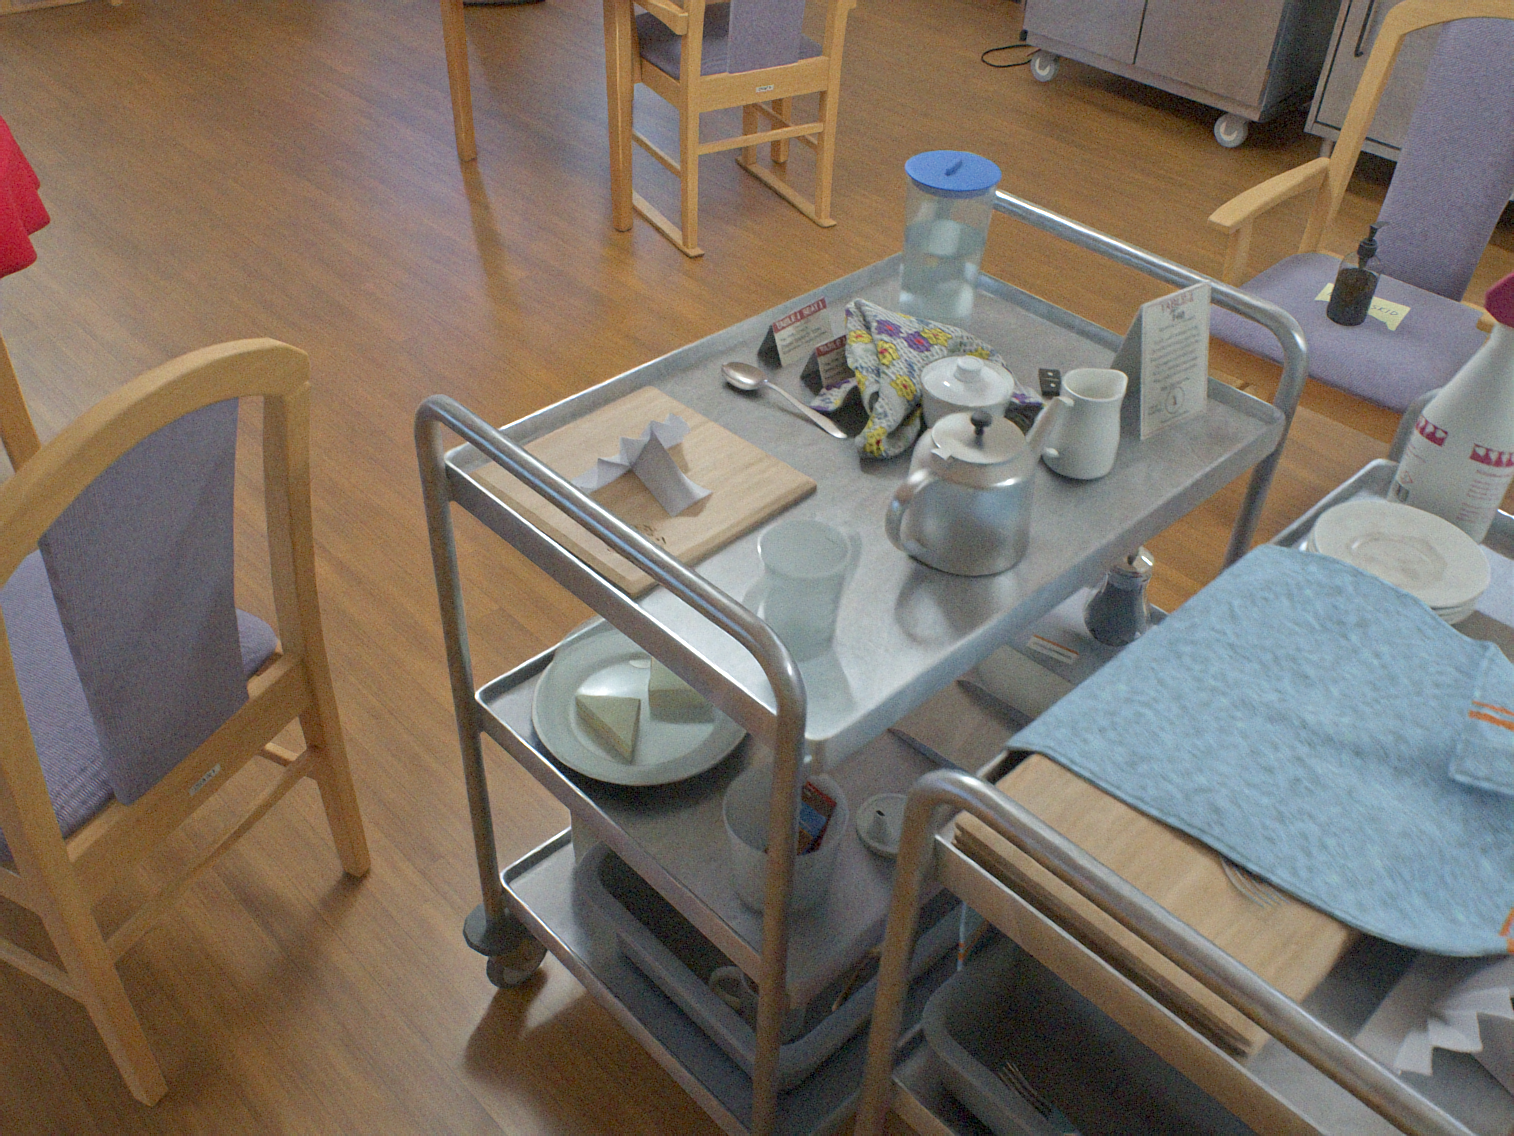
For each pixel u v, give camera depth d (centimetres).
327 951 195.2
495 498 131.9
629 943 158.9
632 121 432.2
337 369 314.1
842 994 168.8
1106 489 140.3
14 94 431.8
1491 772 103.9
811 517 135.0
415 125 423.8
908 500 122.7
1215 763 104.9
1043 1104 123.0
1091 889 87.0
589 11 511.8
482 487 133.2
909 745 157.2
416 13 503.4
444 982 192.0
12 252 211.6
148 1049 171.4
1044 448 138.0
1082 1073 125.8
